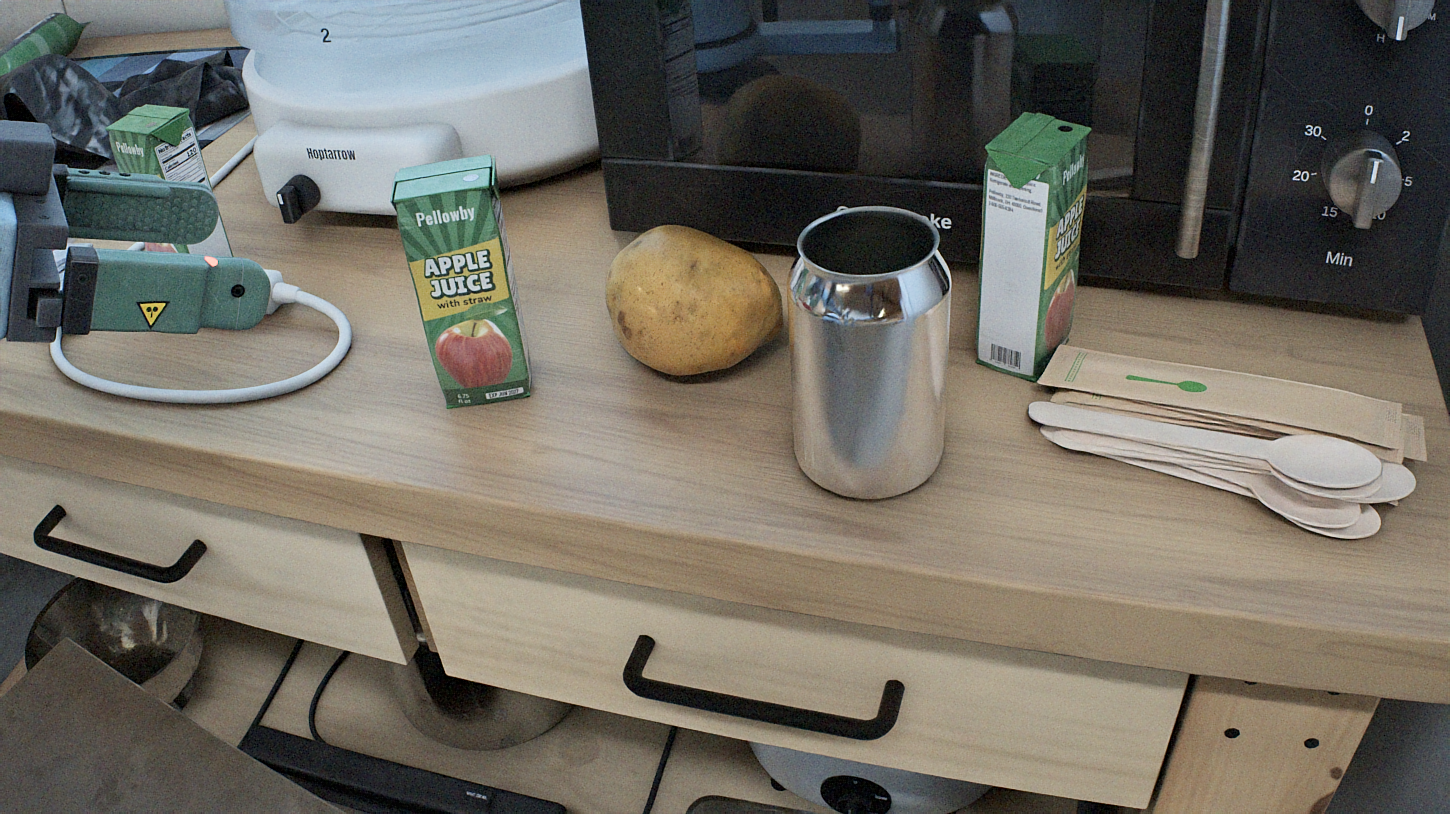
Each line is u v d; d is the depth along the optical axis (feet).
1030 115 1.775
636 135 2.142
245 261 1.483
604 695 2.161
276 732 4.004
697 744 4.192
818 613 1.691
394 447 1.884
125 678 2.219
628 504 1.732
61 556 2.553
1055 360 1.859
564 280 2.250
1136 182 1.899
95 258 1.334
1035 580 1.544
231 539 2.249
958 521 1.646
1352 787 2.589
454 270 1.794
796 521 1.675
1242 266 1.924
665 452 1.819
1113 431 1.687
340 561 2.168
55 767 2.038
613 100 2.112
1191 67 1.751
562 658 2.130
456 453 1.859
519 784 4.104
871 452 1.611
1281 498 1.586
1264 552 1.539
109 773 2.027
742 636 1.937
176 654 4.160
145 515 2.308
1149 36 1.745
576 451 1.839
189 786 2.001
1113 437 1.704
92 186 1.577
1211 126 1.660
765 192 2.134
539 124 2.388
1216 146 1.814
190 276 1.421
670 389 1.946
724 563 1.687
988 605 1.581
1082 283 2.103
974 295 2.097
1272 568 1.514
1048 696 1.808
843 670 1.914
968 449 1.767
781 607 1.707
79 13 4.050
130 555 2.430
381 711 4.408
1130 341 1.951
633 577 1.767
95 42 3.996
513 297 1.858
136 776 2.021
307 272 2.372
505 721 4.127
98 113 2.926
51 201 1.373
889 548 1.617
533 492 1.770
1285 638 1.456
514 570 2.016
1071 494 1.669
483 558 2.023
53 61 2.909
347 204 2.390
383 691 4.487
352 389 2.023
